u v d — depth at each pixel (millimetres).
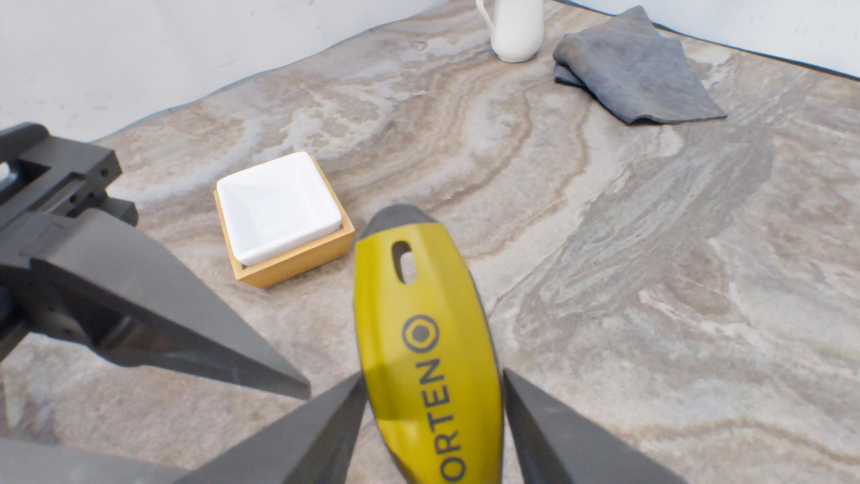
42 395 315
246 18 602
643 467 77
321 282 363
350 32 712
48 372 327
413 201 423
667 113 477
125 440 286
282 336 330
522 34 565
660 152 440
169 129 562
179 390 307
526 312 326
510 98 538
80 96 527
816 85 497
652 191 402
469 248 374
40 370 329
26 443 85
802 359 282
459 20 723
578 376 288
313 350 320
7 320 128
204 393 304
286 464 81
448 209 410
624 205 393
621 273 342
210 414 293
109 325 141
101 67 531
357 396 120
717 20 574
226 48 608
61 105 521
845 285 317
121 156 527
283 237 333
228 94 614
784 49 541
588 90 534
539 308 327
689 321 308
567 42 526
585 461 80
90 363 329
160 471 94
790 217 366
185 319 115
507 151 464
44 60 489
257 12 602
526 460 106
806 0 501
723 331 301
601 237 369
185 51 572
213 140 533
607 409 272
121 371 322
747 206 379
